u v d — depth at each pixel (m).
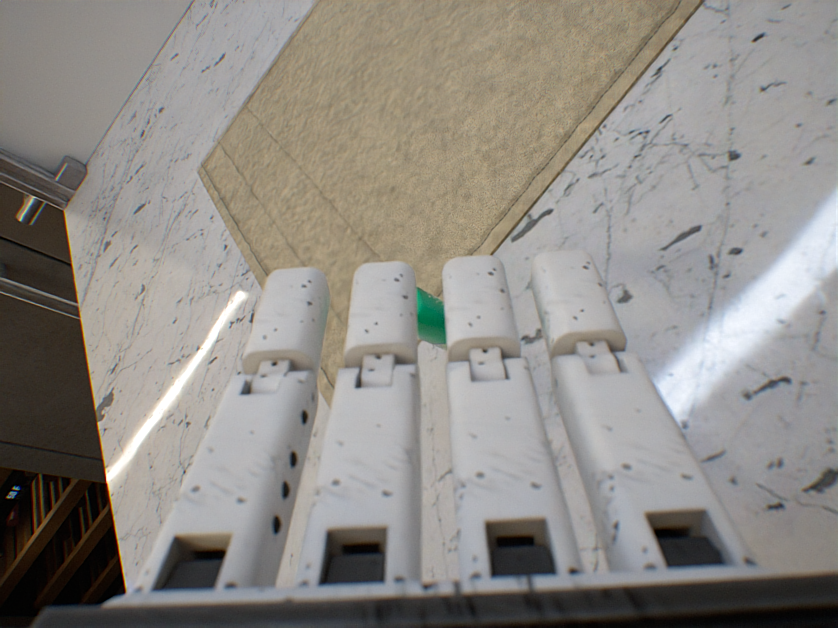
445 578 0.248
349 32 0.456
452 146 0.336
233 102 0.552
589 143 0.279
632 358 0.105
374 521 0.077
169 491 0.397
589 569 0.214
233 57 0.591
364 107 0.406
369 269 0.133
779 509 0.184
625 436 0.088
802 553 0.177
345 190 0.386
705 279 0.224
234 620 0.052
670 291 0.230
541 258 0.132
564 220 0.273
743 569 0.058
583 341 0.114
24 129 0.728
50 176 0.761
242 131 0.513
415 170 0.349
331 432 0.094
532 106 0.308
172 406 0.432
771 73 0.235
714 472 0.199
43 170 0.756
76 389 1.088
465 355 0.116
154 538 0.390
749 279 0.214
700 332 0.218
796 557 0.177
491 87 0.333
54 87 0.719
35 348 1.006
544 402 0.248
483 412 0.095
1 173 0.717
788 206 0.214
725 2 0.259
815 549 0.175
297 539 0.309
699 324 0.219
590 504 0.089
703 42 0.259
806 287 0.201
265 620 0.052
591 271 0.126
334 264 0.366
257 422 0.097
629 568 0.071
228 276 0.446
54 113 0.734
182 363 0.445
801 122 0.221
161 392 0.449
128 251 0.586
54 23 0.683
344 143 0.406
